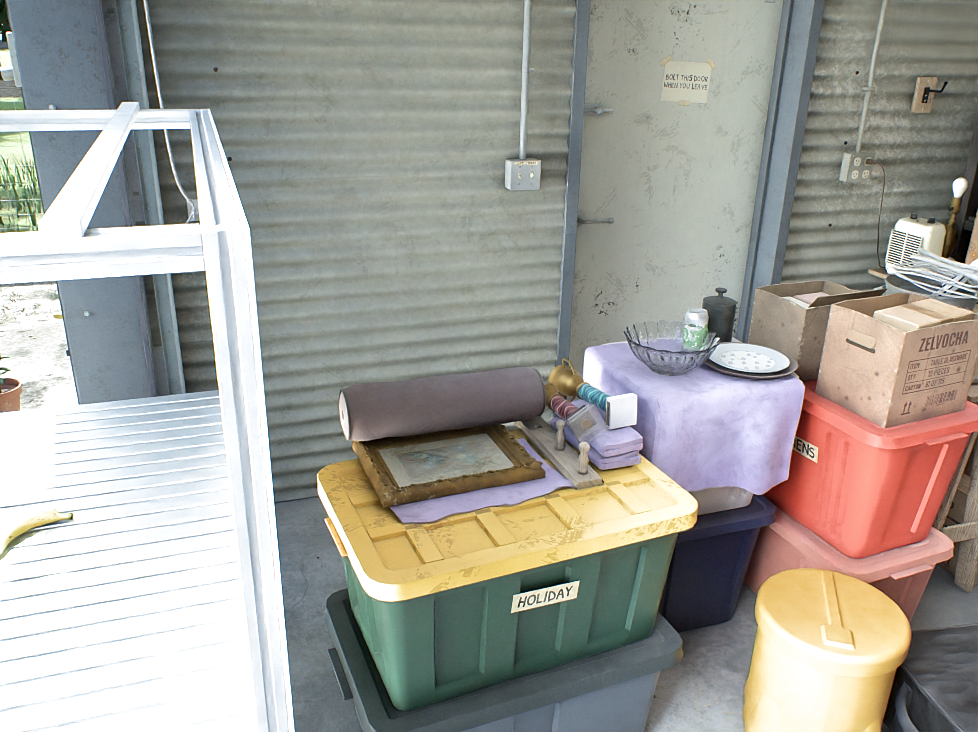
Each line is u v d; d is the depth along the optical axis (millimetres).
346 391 2030
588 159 3279
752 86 3391
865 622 2021
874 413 2211
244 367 888
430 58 2808
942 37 3408
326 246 2930
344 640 1999
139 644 1305
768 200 3530
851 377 2261
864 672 1915
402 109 2830
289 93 2691
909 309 2221
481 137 2952
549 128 3017
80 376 2658
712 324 2473
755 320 2582
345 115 2772
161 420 2035
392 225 2976
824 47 3267
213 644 1316
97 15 2314
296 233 2872
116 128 1443
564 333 3336
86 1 2297
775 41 3350
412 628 1694
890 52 3360
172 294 2713
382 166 2889
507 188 3048
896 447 2143
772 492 2612
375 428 2011
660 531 1829
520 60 2907
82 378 2663
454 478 1931
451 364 3246
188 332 2887
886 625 2013
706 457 2212
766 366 2309
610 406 2047
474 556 1682
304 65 2682
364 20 2691
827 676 1951
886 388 2164
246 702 1199
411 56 2783
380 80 2784
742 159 3500
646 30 3163
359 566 1651
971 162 3612
